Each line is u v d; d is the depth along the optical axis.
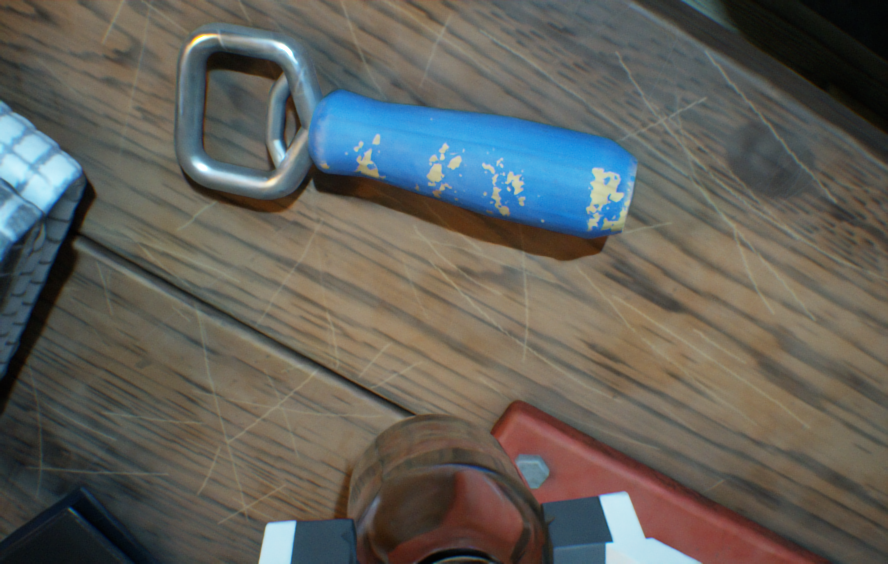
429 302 0.362
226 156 0.347
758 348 0.351
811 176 0.320
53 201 0.324
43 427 0.417
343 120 0.311
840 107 0.341
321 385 0.385
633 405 0.369
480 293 0.357
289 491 0.411
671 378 0.362
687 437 0.372
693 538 0.377
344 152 0.313
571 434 0.368
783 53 0.992
